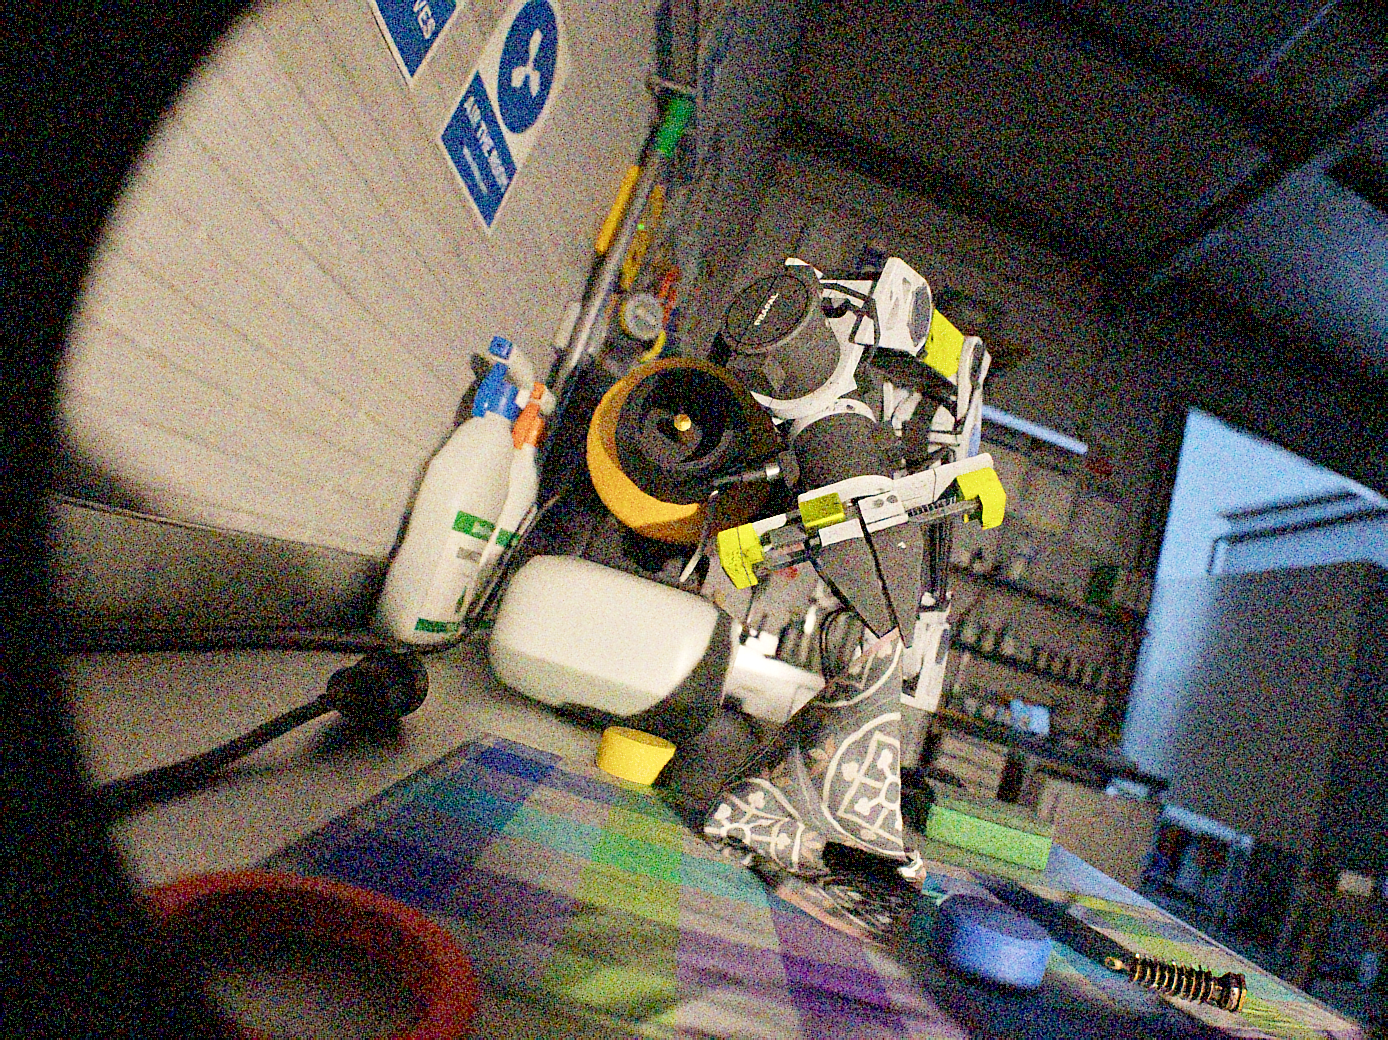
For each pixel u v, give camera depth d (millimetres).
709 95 1254
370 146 401
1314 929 1263
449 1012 119
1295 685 2351
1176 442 3268
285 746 245
